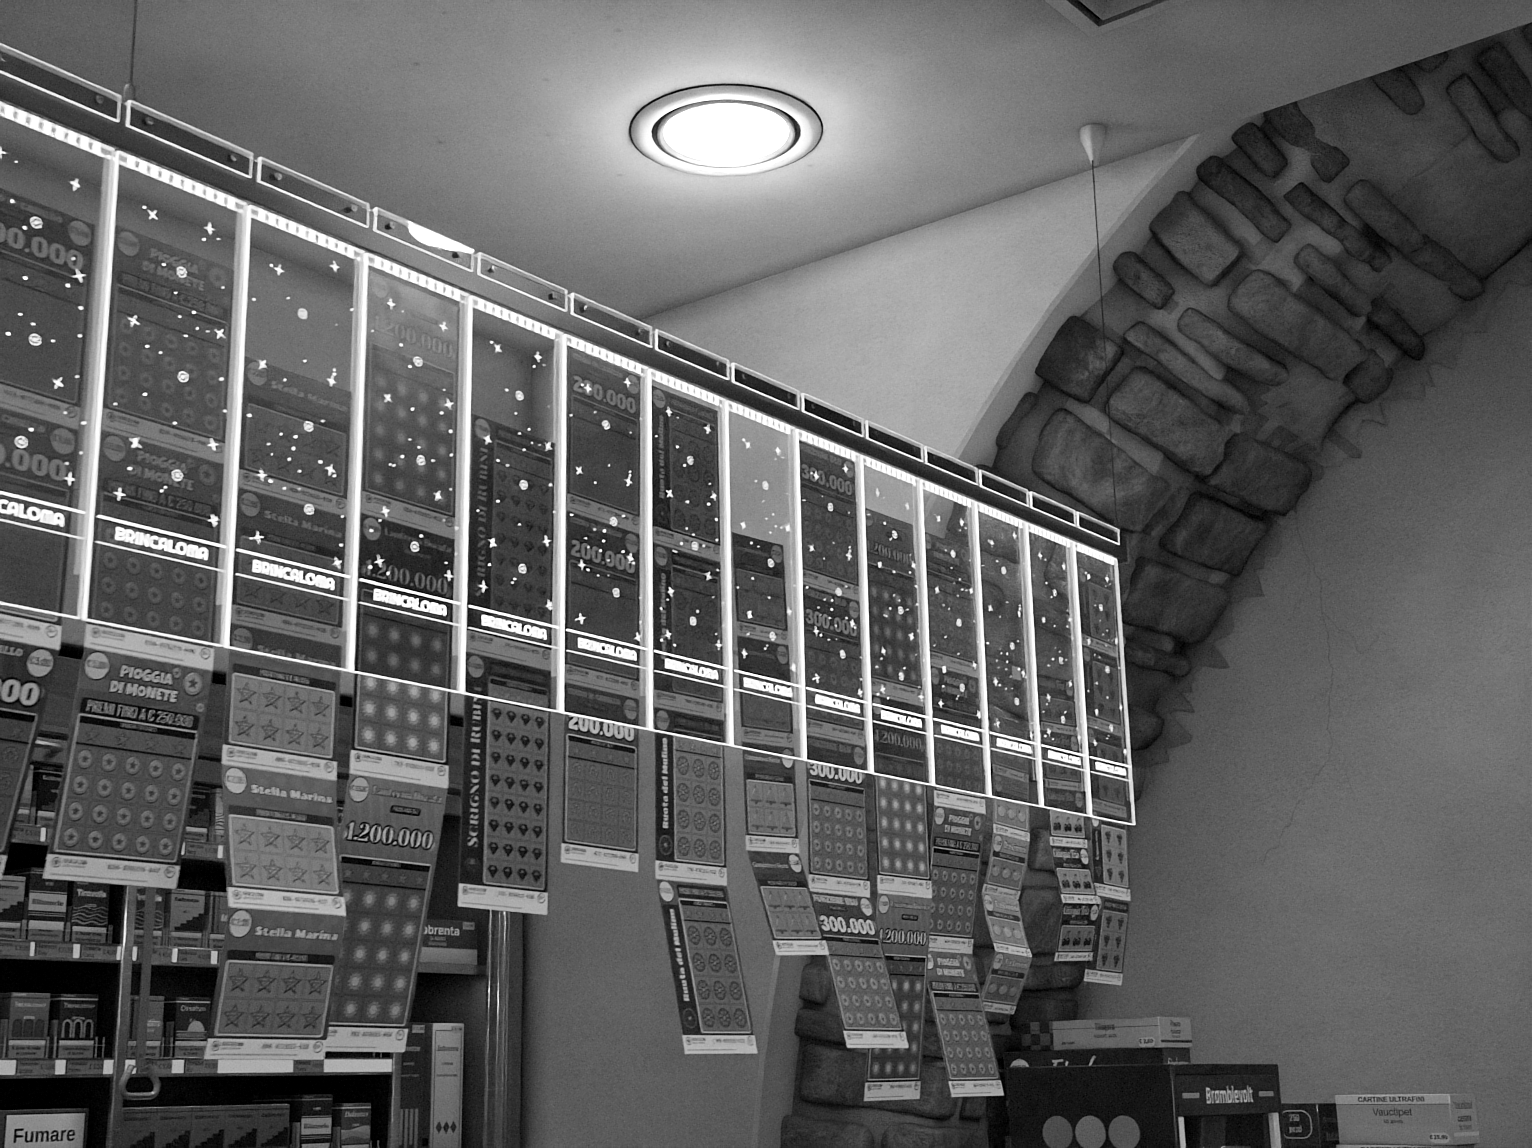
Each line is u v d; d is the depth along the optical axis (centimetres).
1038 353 280.7
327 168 272.1
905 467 210.5
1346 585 298.2
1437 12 238.0
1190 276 277.4
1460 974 276.8
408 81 249.3
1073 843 226.7
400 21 235.4
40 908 254.1
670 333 322.0
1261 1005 293.8
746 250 300.9
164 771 132.7
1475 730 282.0
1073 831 227.3
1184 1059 281.0
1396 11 237.6
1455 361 294.3
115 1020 257.5
